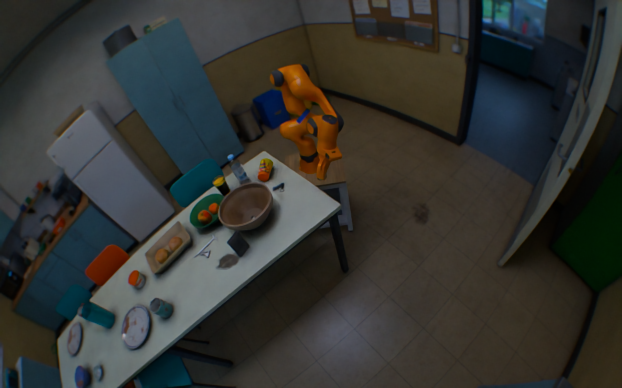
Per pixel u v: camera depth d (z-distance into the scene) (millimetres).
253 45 2393
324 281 1796
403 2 1389
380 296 1638
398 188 2101
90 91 1538
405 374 1320
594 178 862
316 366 1480
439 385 1221
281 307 1761
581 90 619
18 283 1499
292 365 1516
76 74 1295
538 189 1319
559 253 1296
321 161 1066
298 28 2522
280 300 1793
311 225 1145
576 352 905
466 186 1945
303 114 1270
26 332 1510
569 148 691
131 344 993
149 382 1161
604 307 823
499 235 1623
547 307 1211
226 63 2375
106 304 1199
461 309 1435
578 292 1145
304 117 1279
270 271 1945
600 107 351
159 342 986
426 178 2094
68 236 1787
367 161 2373
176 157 2374
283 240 1135
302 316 1690
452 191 1952
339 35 2305
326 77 3139
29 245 1603
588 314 1007
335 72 2917
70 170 1494
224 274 1110
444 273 1601
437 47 1555
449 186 1988
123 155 1830
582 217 967
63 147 1327
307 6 2189
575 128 649
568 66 1600
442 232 1773
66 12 706
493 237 1630
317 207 1195
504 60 2993
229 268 1120
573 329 1035
